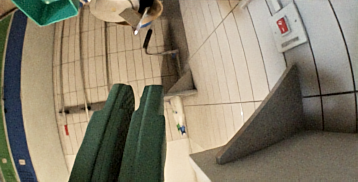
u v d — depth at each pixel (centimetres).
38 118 92.8
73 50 132.4
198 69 91.3
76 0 25.2
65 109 125.0
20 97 74.3
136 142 6.5
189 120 134.6
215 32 62.3
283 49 29.4
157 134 6.8
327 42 19.3
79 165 5.2
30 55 86.6
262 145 24.4
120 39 143.8
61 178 102.8
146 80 146.1
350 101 16.4
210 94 79.6
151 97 8.5
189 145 149.4
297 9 23.5
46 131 101.2
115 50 142.0
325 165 12.4
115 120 7.3
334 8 15.6
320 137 20.2
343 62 16.9
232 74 55.7
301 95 27.5
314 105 24.6
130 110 9.8
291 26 25.6
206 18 67.6
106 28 141.4
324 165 12.5
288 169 15.3
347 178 8.1
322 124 22.8
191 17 86.7
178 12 110.3
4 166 61.8
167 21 155.3
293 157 17.7
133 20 20.8
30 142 75.7
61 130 123.5
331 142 16.8
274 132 25.2
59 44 128.8
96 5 17.4
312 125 25.3
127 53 144.3
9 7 71.0
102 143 6.2
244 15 41.5
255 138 24.2
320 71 22.2
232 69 55.0
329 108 21.0
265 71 38.5
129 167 5.6
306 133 24.6
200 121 103.7
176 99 102.9
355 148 11.6
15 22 74.0
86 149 5.8
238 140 23.5
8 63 72.2
